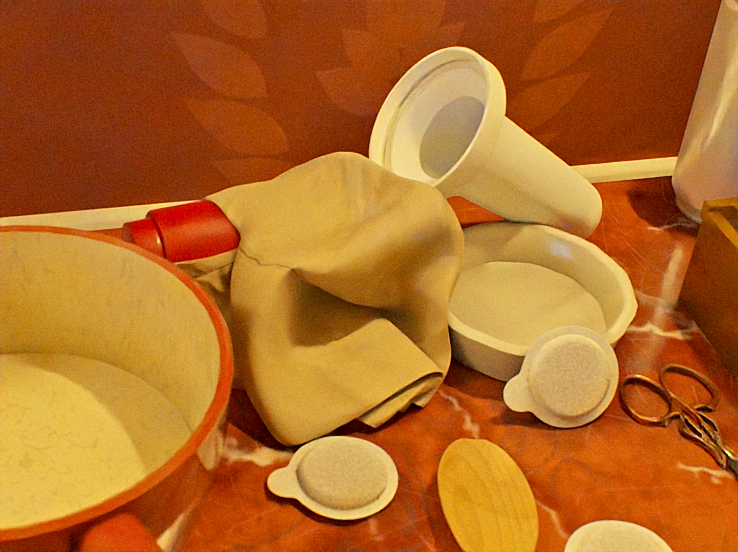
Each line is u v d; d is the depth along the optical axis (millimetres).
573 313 720
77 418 623
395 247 652
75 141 745
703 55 836
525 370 649
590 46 805
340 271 641
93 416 625
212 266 677
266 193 702
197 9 713
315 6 733
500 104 675
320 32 744
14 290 638
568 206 749
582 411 652
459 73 716
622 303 699
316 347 666
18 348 653
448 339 667
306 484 599
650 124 861
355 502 593
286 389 632
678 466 641
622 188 847
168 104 747
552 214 746
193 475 520
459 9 761
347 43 754
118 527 480
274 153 790
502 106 676
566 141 850
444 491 598
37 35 696
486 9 766
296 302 663
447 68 722
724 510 619
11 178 749
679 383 693
